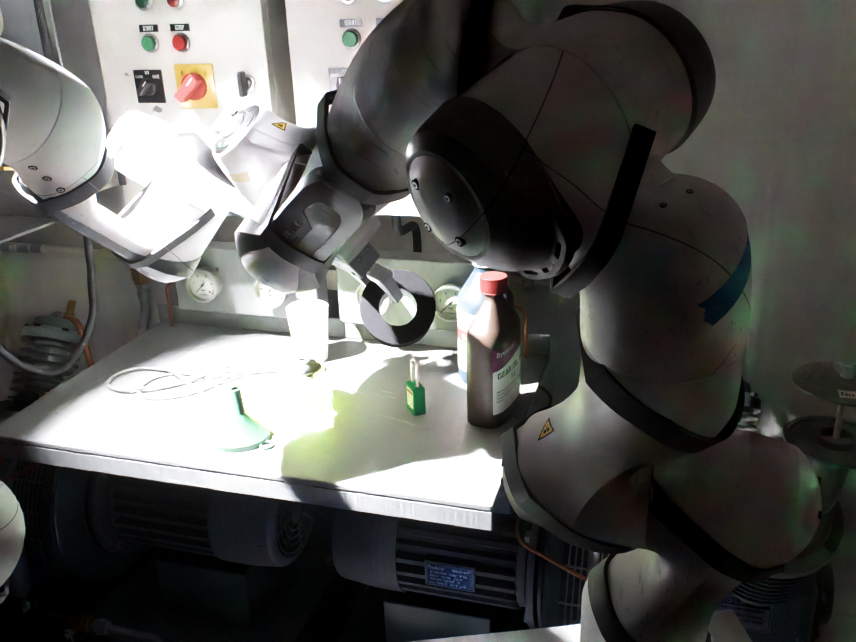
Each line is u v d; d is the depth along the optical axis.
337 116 0.626
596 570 0.738
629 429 0.557
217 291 1.508
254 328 1.602
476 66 0.508
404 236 1.607
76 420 1.278
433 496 1.051
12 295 1.957
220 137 0.861
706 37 1.324
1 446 1.245
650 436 0.550
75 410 1.309
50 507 1.472
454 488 1.066
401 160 0.618
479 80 0.489
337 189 0.646
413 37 0.519
